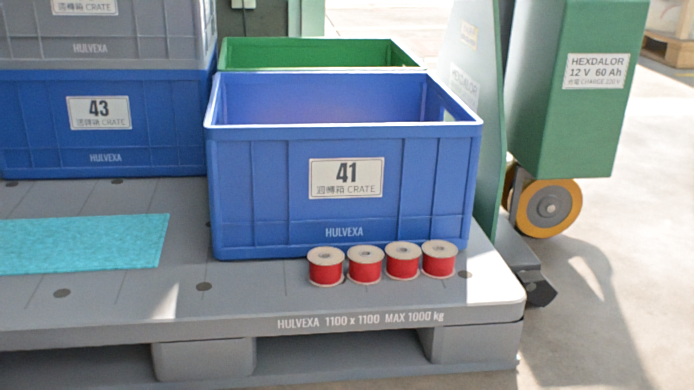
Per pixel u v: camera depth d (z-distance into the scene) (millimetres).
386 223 1142
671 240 1579
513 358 1109
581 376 1104
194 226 1255
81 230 1217
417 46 3751
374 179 1101
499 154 1245
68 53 1327
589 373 1111
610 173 1350
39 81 1344
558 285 1372
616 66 1247
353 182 1098
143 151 1437
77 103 1372
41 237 1188
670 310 1297
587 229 1621
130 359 1077
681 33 3392
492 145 1281
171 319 975
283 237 1127
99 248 1157
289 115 1409
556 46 1221
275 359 1088
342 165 1082
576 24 1200
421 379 1084
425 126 1064
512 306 1049
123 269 1101
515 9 1411
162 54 1351
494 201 1279
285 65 1760
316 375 1063
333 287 1068
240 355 1019
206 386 1042
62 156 1419
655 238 1587
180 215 1297
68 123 1389
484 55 1312
